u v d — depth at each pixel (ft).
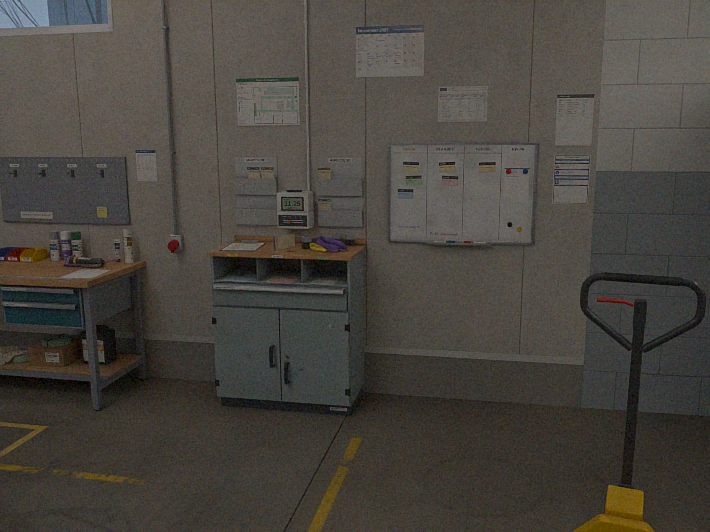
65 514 10.114
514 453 12.029
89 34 14.617
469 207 13.669
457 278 14.052
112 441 12.559
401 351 14.591
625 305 13.487
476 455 11.961
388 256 14.252
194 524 9.850
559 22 12.733
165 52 14.234
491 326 14.105
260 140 14.317
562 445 12.331
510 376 14.230
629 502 7.769
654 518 9.949
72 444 12.437
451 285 14.105
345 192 14.081
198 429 13.070
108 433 12.900
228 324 13.606
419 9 13.182
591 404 14.005
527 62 12.978
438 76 13.353
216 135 14.494
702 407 13.570
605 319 13.616
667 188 12.915
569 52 12.799
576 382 13.978
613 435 12.731
